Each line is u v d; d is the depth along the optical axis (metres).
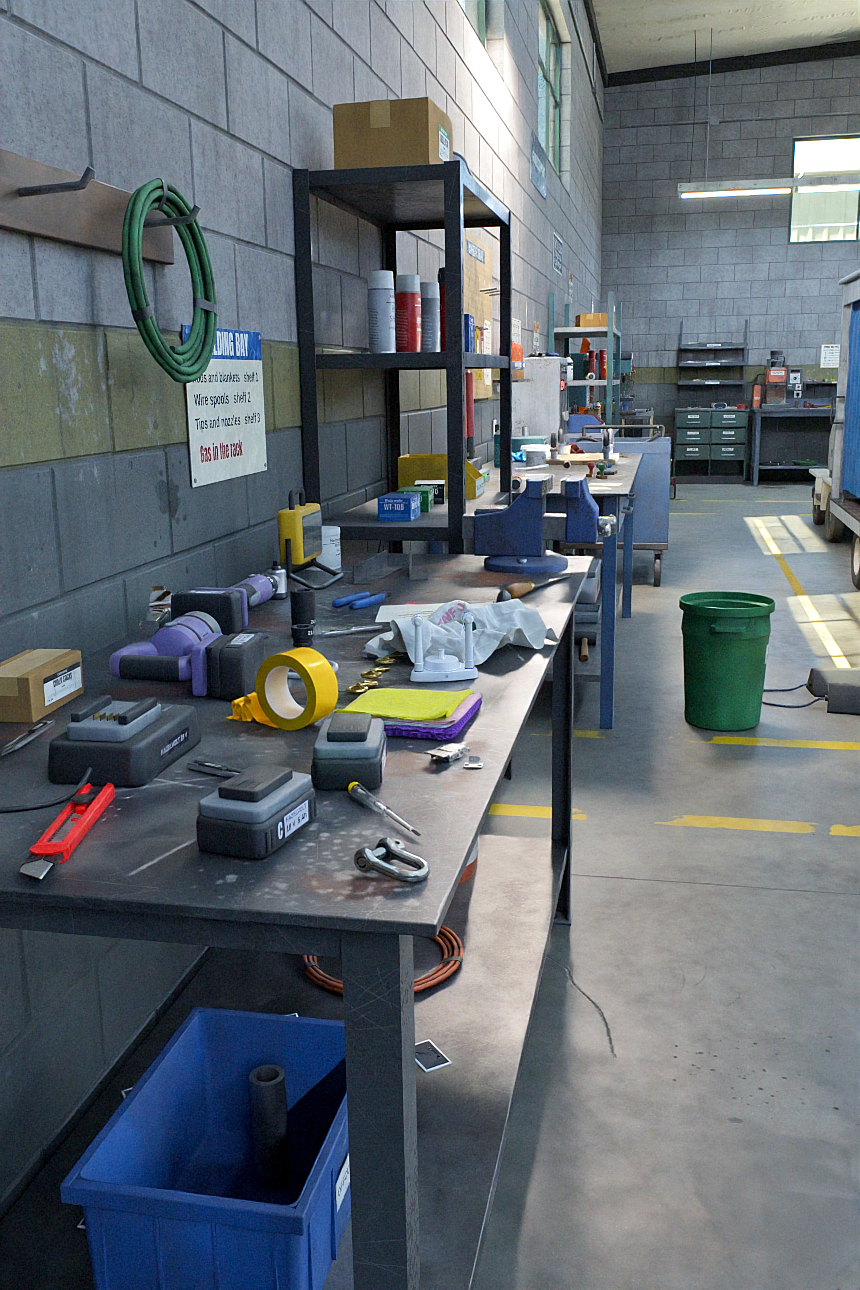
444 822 1.101
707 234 13.834
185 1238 1.344
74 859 1.029
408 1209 1.019
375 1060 0.980
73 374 1.745
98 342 1.819
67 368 1.727
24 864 0.995
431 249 4.280
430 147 2.709
